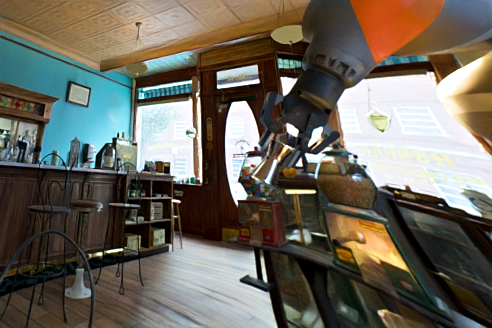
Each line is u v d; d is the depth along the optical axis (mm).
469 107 666
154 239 4184
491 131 657
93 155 7065
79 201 2827
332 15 522
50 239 2986
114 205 3025
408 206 3977
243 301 2780
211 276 3333
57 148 6478
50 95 6589
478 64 682
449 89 692
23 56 6252
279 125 520
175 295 2734
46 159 6220
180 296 2721
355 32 490
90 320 659
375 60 492
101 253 3221
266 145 518
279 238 1269
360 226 1100
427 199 4177
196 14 5282
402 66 5105
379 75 5191
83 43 6767
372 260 1071
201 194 6104
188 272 3419
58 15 5633
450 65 4846
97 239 3445
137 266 3532
